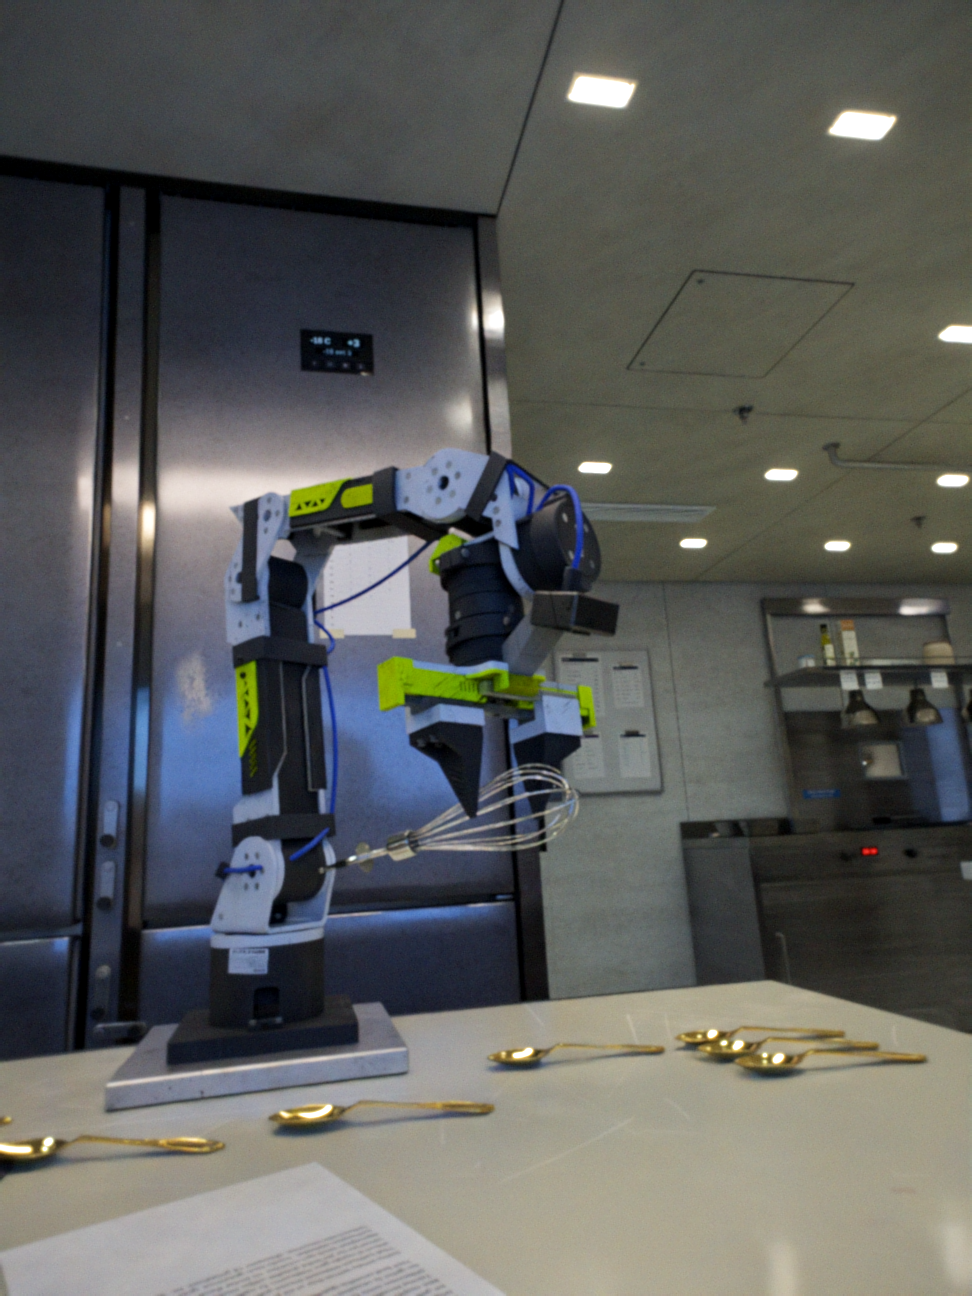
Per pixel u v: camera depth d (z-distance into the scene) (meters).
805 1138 0.468
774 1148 0.455
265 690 0.741
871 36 1.402
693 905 3.866
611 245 1.833
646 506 3.256
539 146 1.566
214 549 1.457
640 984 3.788
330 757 1.418
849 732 4.266
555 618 0.551
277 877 0.701
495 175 1.626
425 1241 0.370
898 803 4.232
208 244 1.584
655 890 3.900
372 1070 0.637
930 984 3.432
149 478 1.512
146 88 1.414
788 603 4.342
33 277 1.499
